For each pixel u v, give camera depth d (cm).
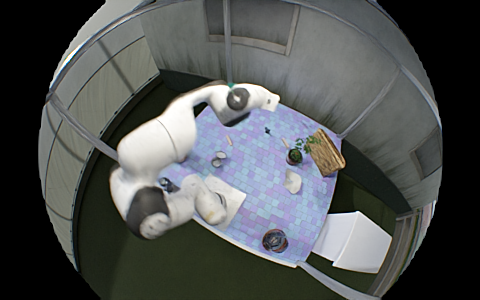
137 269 86.6
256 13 57.8
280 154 97.6
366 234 38.1
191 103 29.0
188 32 98.3
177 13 70.6
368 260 27.4
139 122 206.2
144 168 17.5
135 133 17.4
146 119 208.7
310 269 46.0
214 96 37.6
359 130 95.0
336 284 20.8
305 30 55.8
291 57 84.9
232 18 69.0
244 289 94.4
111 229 109.1
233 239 71.0
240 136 104.2
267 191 85.3
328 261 103.6
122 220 122.6
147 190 16.9
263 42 81.8
